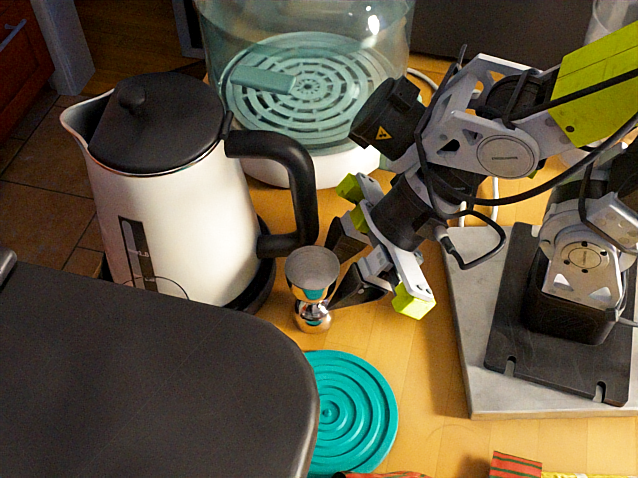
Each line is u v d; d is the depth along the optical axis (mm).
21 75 2072
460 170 572
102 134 558
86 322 341
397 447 624
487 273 719
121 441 304
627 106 460
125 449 302
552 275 603
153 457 299
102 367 326
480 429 633
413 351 683
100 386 320
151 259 613
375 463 608
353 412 639
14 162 2129
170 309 345
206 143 556
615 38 487
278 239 683
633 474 607
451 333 695
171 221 581
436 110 580
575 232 562
